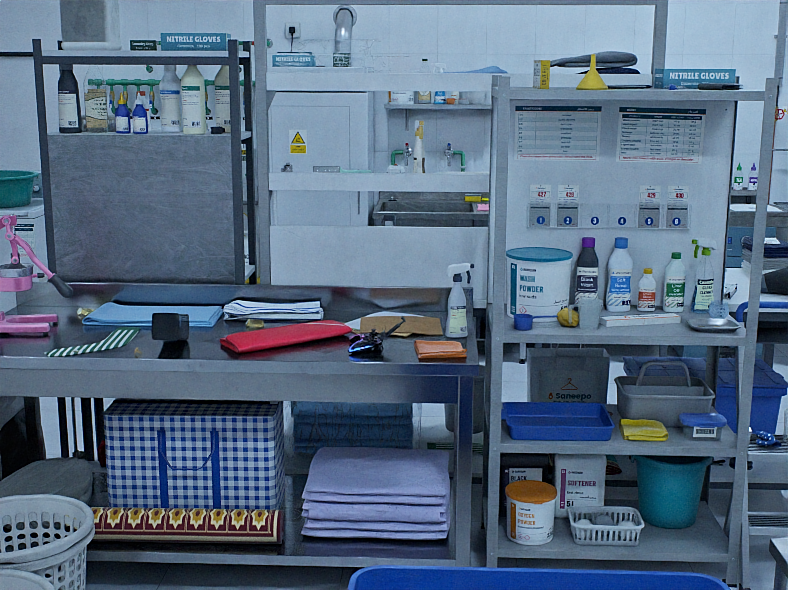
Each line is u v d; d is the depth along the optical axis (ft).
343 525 11.290
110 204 12.633
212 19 21.120
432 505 11.246
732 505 11.422
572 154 12.067
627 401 11.919
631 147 12.021
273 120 19.507
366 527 11.264
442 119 21.362
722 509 13.675
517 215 12.250
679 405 11.845
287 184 12.515
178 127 12.968
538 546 11.730
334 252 12.672
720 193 12.095
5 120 21.770
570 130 12.009
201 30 21.177
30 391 10.667
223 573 11.903
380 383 10.491
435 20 20.941
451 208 21.243
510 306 11.818
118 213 12.653
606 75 12.082
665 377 12.528
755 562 12.218
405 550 11.081
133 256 12.762
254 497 11.696
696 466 11.881
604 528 11.646
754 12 20.651
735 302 12.635
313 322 11.508
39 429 13.011
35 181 20.783
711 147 11.985
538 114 11.984
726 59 20.869
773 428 13.691
